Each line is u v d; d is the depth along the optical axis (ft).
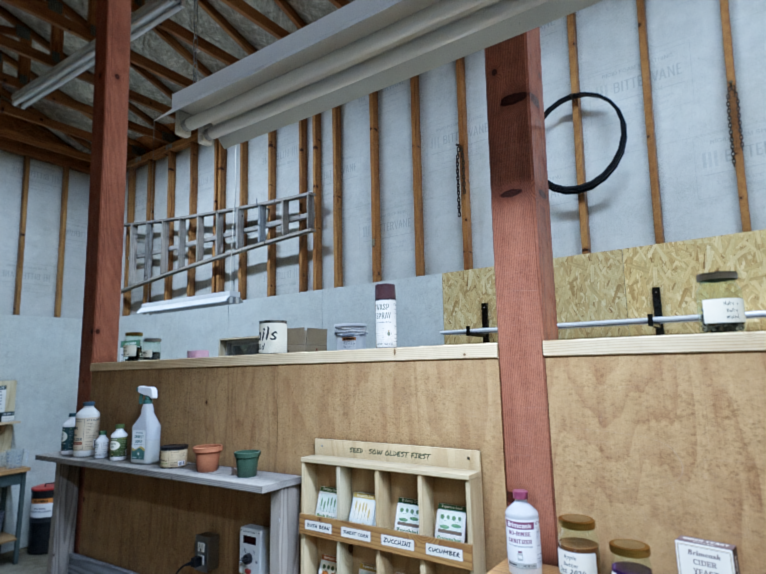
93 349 8.357
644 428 3.841
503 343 4.503
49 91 15.850
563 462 4.133
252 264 17.285
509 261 4.547
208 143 4.326
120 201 8.935
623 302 10.470
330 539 5.018
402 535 4.582
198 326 18.085
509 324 4.490
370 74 3.400
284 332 6.331
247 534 5.795
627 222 10.857
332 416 5.488
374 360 5.228
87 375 8.349
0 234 19.753
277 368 6.019
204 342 17.813
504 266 4.569
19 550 19.022
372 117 14.673
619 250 10.610
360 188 14.993
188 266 18.164
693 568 3.343
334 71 3.649
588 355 4.105
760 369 3.501
